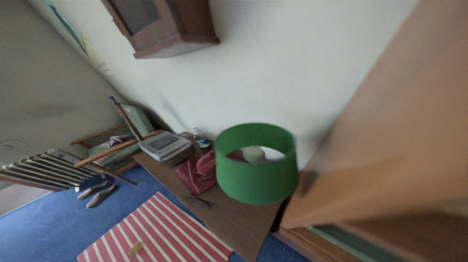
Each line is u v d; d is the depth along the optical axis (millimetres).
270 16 233
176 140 720
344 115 228
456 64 55
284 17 224
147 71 642
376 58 202
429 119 56
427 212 135
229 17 269
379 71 154
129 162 1120
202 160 594
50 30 904
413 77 81
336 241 278
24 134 983
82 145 1222
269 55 283
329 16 196
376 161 77
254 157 268
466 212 123
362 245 266
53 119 1065
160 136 754
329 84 263
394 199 63
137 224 886
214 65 386
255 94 385
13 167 901
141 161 727
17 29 815
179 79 543
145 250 749
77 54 1034
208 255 696
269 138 363
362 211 86
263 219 388
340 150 155
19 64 864
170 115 968
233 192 266
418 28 107
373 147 88
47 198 1199
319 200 143
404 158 59
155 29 270
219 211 425
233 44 308
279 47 261
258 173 197
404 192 57
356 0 173
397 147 66
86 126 1238
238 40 294
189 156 716
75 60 1038
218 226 386
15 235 923
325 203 123
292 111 360
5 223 1018
